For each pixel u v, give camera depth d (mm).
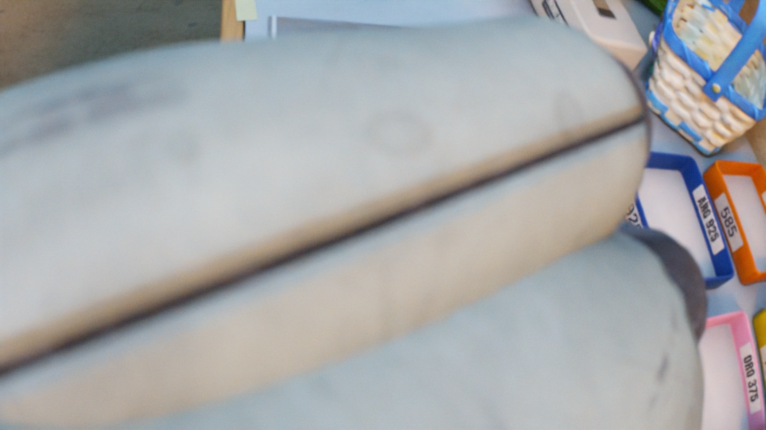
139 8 1069
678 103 555
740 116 498
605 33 532
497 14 605
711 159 595
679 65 518
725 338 473
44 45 1075
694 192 538
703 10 599
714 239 509
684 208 534
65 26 1049
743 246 512
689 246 512
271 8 527
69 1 992
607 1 565
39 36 1046
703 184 525
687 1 602
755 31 407
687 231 521
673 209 529
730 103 498
